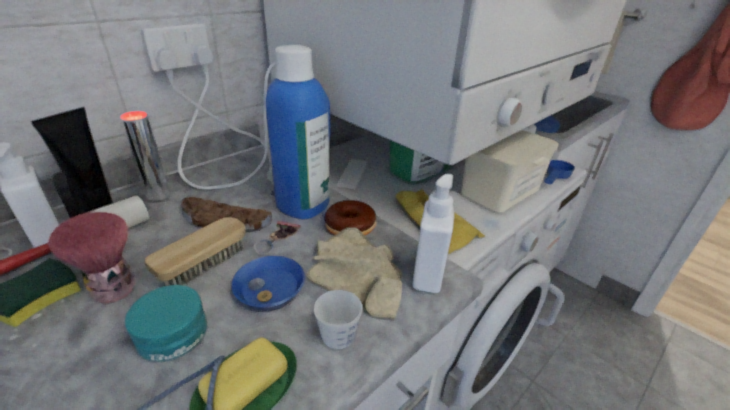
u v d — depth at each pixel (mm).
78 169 635
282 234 676
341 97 743
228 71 853
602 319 1717
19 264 581
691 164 1434
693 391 1447
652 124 1474
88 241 471
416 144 648
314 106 618
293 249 648
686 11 1297
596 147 1285
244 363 417
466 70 536
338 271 601
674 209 1523
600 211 1726
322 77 763
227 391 391
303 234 683
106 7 662
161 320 460
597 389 1438
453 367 979
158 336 442
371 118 704
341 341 476
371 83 672
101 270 507
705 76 1230
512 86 643
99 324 509
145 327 451
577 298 1817
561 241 1684
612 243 1740
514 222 825
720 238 2256
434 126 608
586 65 842
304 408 426
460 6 507
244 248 646
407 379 614
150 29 703
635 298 1747
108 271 512
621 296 1789
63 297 543
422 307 552
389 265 589
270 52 862
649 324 1704
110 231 490
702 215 1452
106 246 480
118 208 651
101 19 664
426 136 627
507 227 809
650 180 1545
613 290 1806
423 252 536
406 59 600
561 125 1634
